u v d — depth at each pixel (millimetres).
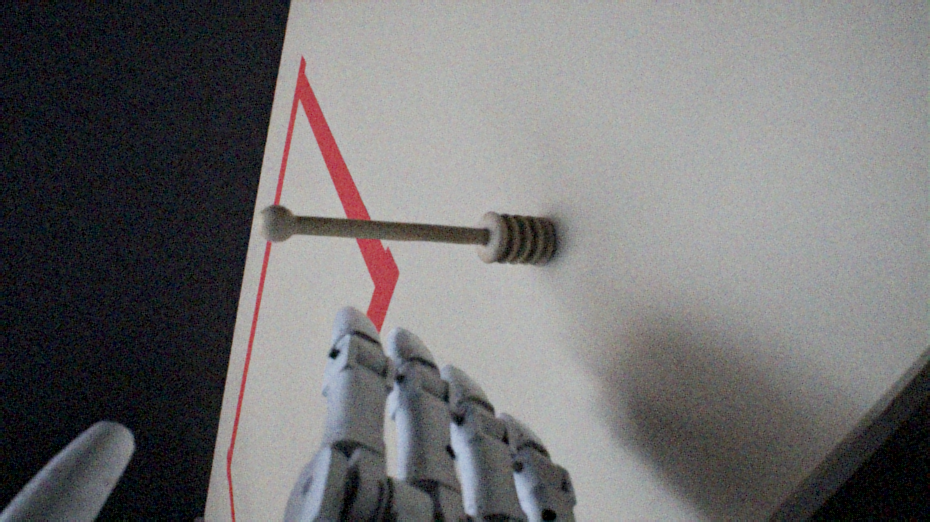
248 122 813
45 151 742
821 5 148
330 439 126
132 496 1155
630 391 199
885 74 134
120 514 1173
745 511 159
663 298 188
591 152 223
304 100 643
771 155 158
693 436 175
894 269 130
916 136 128
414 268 360
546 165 248
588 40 228
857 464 149
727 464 165
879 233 133
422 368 167
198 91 766
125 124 758
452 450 144
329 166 539
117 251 853
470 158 306
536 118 256
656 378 189
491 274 281
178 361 1005
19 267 815
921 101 127
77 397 975
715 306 171
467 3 319
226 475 1005
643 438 192
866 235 136
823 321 144
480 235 231
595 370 214
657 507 185
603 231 215
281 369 669
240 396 914
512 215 243
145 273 889
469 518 127
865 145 137
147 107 755
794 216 152
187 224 868
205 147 812
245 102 796
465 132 312
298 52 686
